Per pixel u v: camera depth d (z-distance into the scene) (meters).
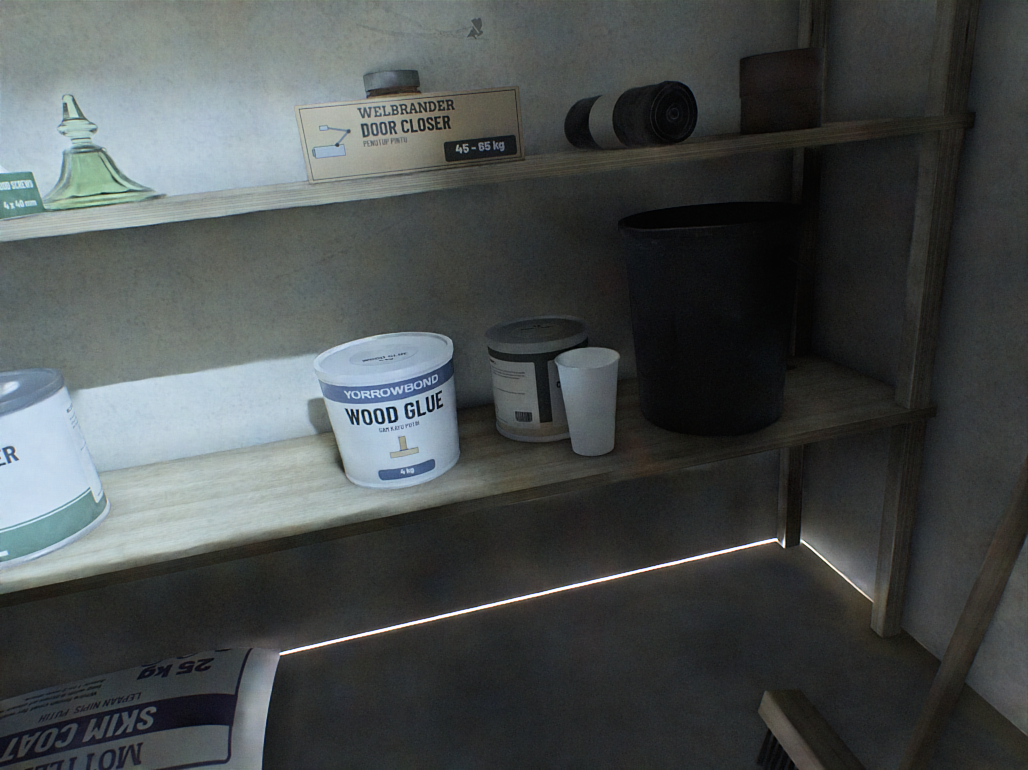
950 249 0.912
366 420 0.860
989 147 0.830
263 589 1.183
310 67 0.938
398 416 0.860
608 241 1.117
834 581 1.268
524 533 1.267
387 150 0.774
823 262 1.177
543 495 0.875
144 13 0.875
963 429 0.943
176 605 1.157
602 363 0.949
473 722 1.043
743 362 0.900
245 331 1.034
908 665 1.062
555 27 0.991
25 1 0.844
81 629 1.132
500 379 0.988
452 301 1.091
